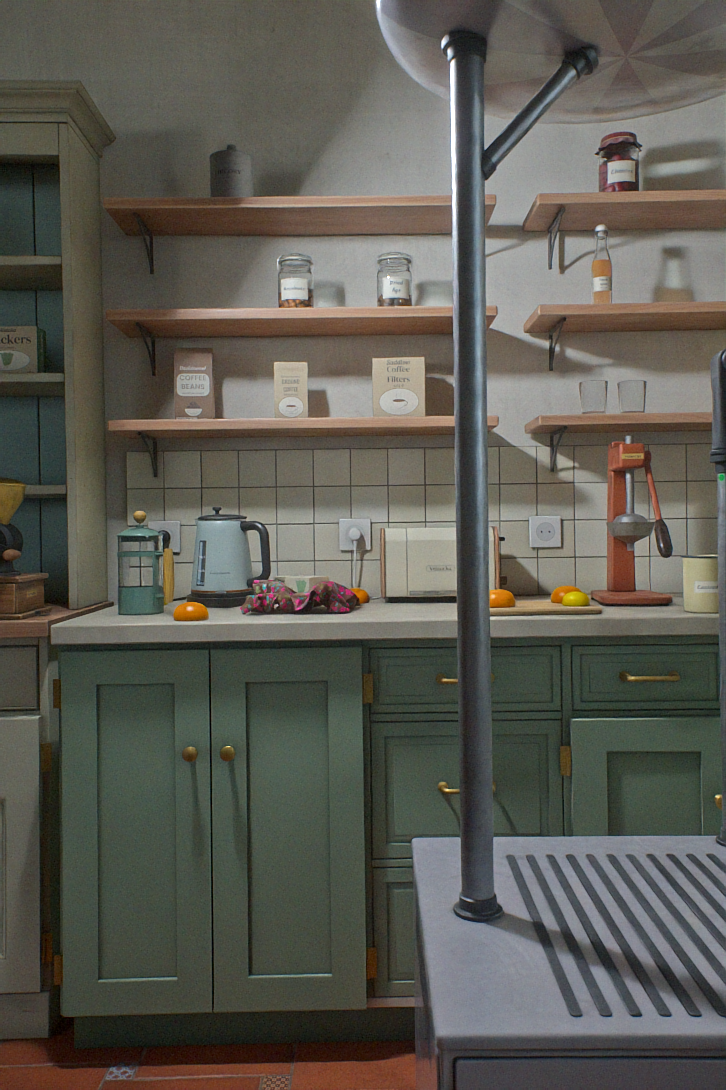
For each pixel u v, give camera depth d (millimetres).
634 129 2416
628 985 912
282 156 2410
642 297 2419
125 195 2408
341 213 2238
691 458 2398
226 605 2148
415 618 1826
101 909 1831
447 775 1851
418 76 1201
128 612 1982
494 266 2415
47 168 2378
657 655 1857
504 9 1003
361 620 1806
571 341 2418
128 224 2302
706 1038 826
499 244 2415
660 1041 826
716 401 1299
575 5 986
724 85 1197
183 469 2389
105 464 2391
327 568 2392
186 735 1824
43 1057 1878
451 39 1060
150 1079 1798
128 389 2411
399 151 2412
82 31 2405
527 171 2415
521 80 1146
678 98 1219
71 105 2146
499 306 2416
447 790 1814
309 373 2414
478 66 1065
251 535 2391
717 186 2418
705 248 2419
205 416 2284
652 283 2419
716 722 1831
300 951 1835
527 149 2415
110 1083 1786
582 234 2417
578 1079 826
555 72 1075
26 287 2349
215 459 2389
